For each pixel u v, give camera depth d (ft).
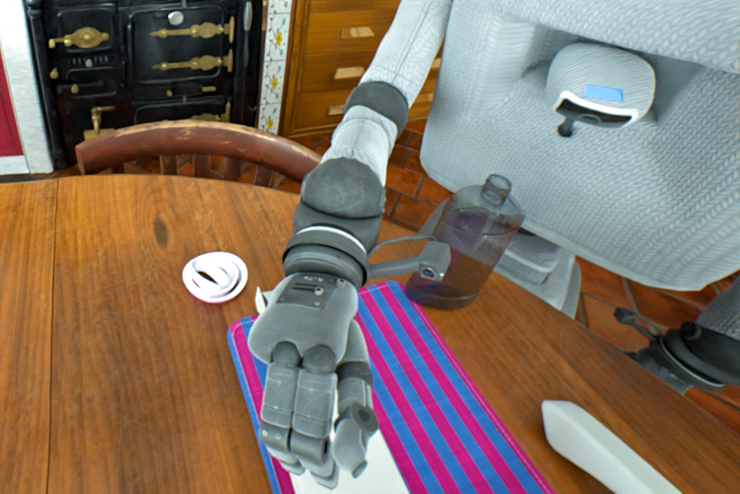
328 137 6.622
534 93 1.783
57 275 1.698
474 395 1.184
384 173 1.314
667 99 1.447
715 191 1.333
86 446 1.109
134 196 2.136
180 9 5.102
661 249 1.521
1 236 1.876
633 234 1.568
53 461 1.070
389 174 5.780
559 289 2.200
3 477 1.031
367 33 5.870
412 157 6.086
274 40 5.715
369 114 1.757
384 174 1.310
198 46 5.381
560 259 2.383
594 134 1.617
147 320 1.520
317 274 0.952
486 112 1.964
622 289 3.861
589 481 1.019
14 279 1.667
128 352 1.400
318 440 0.618
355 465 0.556
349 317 0.814
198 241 1.875
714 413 3.022
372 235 1.018
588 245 1.736
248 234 1.905
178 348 1.416
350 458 0.559
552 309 1.427
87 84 5.333
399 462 1.046
